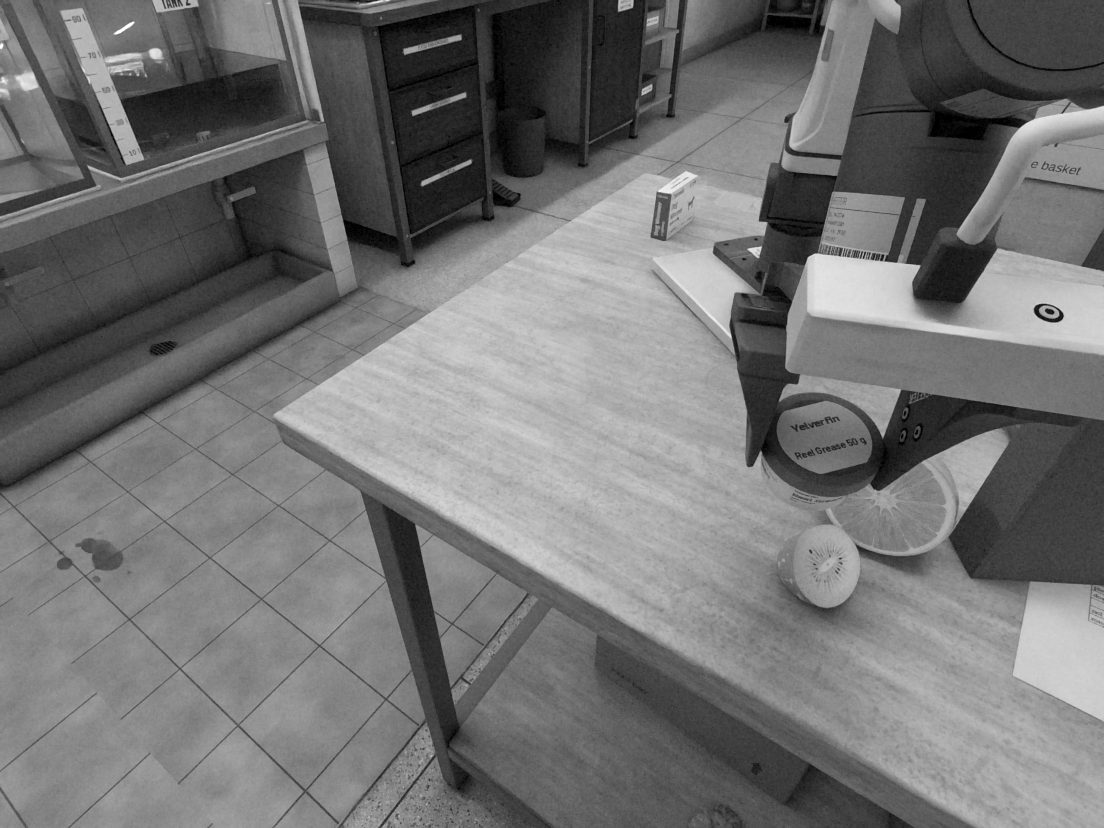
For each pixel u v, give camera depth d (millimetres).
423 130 2419
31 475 1727
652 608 404
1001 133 201
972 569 414
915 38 168
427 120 2417
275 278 2489
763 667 372
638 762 955
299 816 1083
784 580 395
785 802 900
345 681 1265
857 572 396
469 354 624
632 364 606
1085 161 1901
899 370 169
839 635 387
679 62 3979
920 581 415
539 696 1035
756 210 878
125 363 2062
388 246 2781
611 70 3357
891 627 391
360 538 1540
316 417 555
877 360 168
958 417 240
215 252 2543
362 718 1208
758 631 390
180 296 2229
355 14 2043
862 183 222
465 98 2542
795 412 317
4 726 1209
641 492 480
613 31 3240
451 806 1094
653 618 398
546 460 508
